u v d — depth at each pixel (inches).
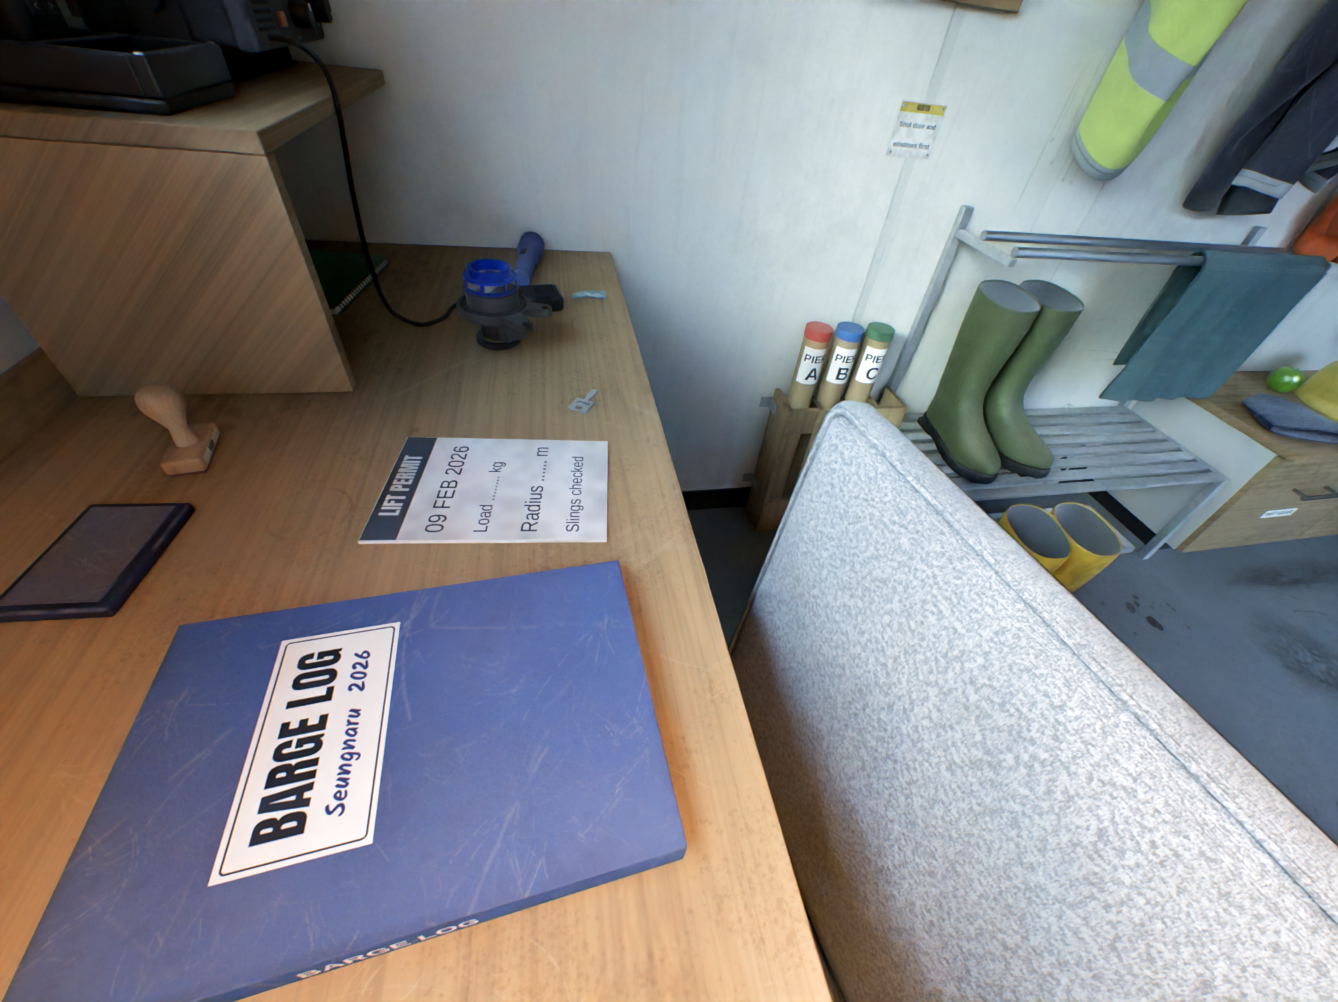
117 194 17.52
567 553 18.17
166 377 21.68
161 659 13.99
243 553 16.74
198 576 15.95
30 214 17.40
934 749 12.92
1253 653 55.57
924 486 12.91
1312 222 52.99
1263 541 65.87
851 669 15.50
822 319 49.17
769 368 51.60
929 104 38.77
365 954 9.89
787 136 38.35
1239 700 51.04
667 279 43.55
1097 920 9.45
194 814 10.86
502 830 11.23
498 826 11.28
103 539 15.98
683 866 11.84
